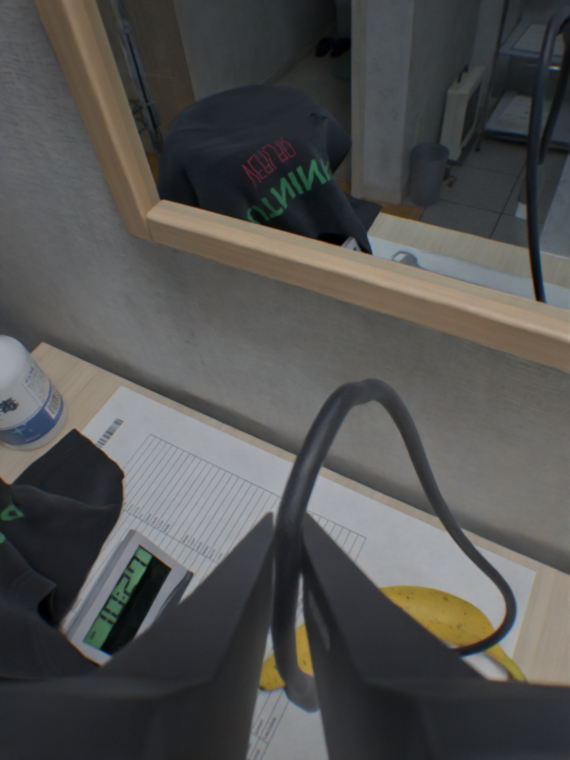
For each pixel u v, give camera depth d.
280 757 0.335
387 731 0.055
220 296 0.362
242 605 0.082
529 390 0.281
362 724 0.065
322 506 0.439
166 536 0.436
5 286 0.554
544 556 0.410
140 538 0.372
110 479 0.463
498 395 0.296
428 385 0.321
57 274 0.467
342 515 0.433
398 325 0.294
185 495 0.457
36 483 0.475
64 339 0.585
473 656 0.360
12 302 0.581
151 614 0.382
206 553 0.424
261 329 0.368
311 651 0.102
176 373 0.500
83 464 0.483
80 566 0.412
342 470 0.477
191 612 0.080
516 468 0.340
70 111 0.295
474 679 0.063
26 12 0.255
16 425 0.465
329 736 0.087
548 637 0.363
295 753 0.336
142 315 0.443
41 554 0.397
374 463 0.435
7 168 0.375
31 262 0.475
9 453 0.502
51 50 0.266
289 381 0.403
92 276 0.436
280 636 0.119
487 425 0.322
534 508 0.365
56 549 0.409
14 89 0.304
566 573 0.413
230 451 0.480
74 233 0.397
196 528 0.438
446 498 0.419
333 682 0.082
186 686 0.055
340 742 0.079
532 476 0.338
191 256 0.344
